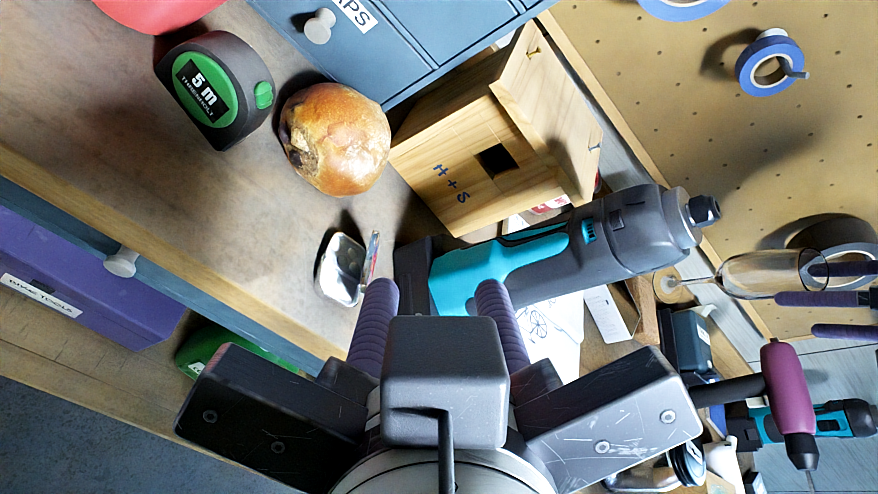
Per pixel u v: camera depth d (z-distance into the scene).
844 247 0.742
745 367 1.174
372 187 0.524
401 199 0.552
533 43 0.511
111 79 0.361
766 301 0.971
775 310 0.987
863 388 1.192
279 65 0.479
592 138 0.557
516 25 0.444
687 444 0.627
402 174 0.560
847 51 0.598
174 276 0.451
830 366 1.146
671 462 0.618
